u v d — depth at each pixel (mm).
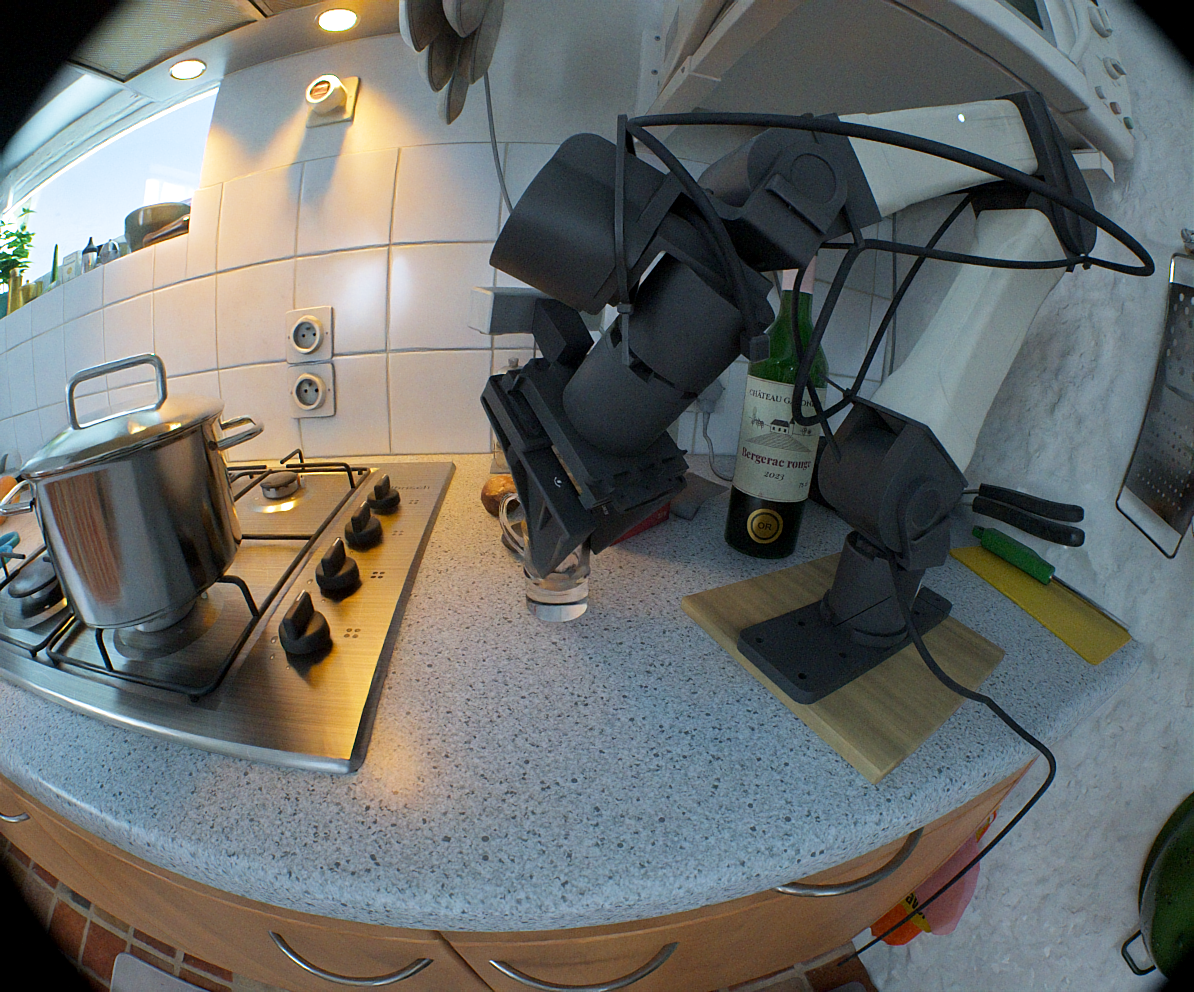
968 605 373
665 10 380
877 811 188
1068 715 229
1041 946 261
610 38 465
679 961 337
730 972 439
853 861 287
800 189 158
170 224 412
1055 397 423
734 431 750
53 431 436
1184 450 222
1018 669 281
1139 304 267
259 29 252
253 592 304
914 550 241
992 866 418
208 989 302
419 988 305
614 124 533
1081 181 165
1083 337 362
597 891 155
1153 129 144
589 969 302
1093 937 190
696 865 168
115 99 279
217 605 275
